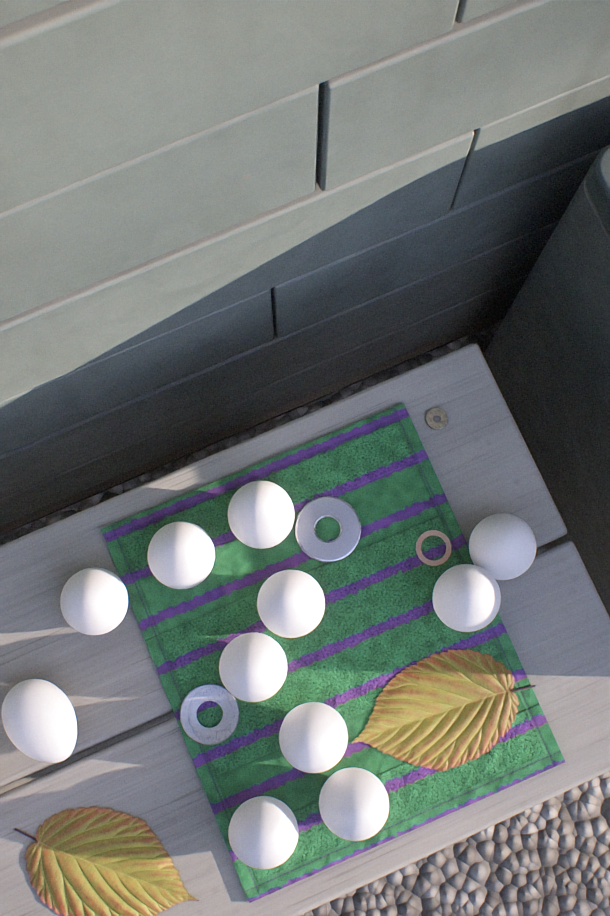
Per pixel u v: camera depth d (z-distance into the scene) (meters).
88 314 0.746
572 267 0.834
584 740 0.773
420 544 0.791
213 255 0.741
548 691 0.778
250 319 0.906
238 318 0.891
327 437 0.805
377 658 0.778
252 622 0.782
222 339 0.924
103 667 0.779
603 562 1.062
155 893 0.751
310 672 0.776
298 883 0.755
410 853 0.759
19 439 0.947
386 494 0.798
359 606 0.784
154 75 0.509
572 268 0.834
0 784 0.766
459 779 0.764
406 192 0.781
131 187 0.607
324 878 0.756
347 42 0.554
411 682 0.772
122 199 0.616
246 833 0.707
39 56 0.460
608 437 0.910
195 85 0.532
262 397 1.160
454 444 0.809
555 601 0.789
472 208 0.876
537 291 0.927
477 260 1.019
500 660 0.778
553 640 0.784
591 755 0.771
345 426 0.810
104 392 0.924
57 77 0.479
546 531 0.798
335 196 0.734
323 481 0.799
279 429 0.810
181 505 0.796
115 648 0.782
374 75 0.598
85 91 0.498
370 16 0.540
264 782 0.763
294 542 0.792
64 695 0.753
